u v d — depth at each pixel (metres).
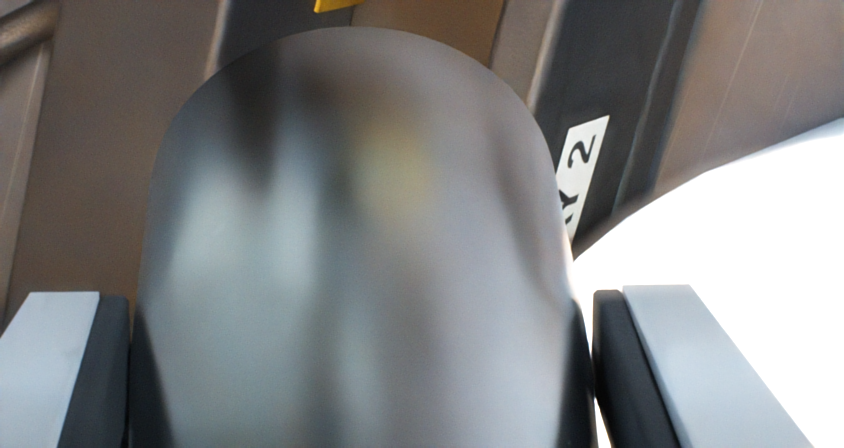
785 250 0.276
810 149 0.271
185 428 0.127
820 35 0.326
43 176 0.361
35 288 0.367
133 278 0.353
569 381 0.134
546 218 0.148
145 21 0.341
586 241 0.335
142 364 0.138
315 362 0.125
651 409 0.128
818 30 0.326
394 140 0.143
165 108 0.342
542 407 0.128
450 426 0.122
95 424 0.127
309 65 0.152
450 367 0.126
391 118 0.146
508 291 0.135
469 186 0.142
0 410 0.125
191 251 0.140
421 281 0.131
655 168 0.347
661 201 0.286
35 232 0.364
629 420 0.131
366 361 0.125
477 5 0.346
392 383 0.123
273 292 0.131
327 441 0.120
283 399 0.123
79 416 0.127
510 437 0.123
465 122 0.149
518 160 0.150
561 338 0.137
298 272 0.132
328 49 0.153
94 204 0.355
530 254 0.140
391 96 0.148
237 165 0.144
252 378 0.126
